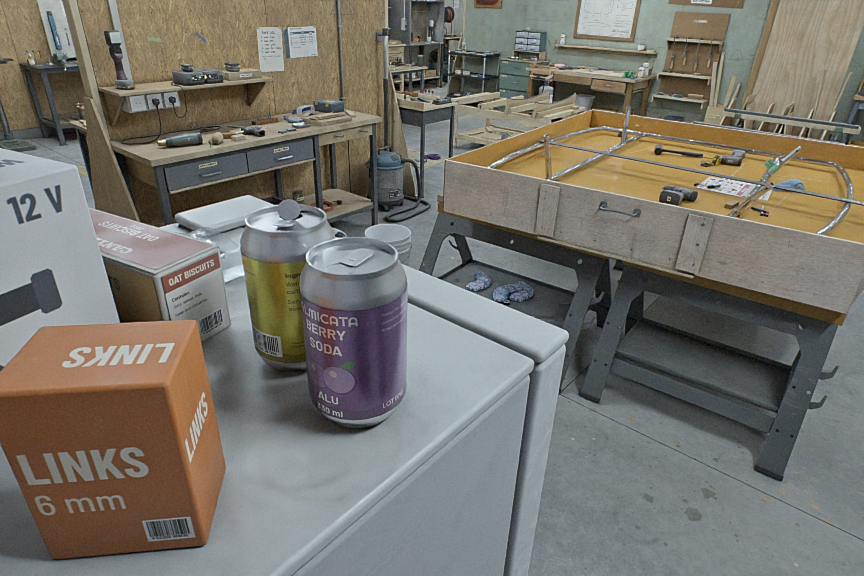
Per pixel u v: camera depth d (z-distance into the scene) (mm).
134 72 3404
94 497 261
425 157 5470
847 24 6379
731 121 7301
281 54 4126
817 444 2511
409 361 437
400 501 347
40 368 245
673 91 7889
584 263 2791
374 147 4376
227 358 434
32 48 6712
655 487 2264
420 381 415
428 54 11963
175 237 449
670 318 3469
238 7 3767
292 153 3807
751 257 2225
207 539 288
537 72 8170
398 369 356
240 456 343
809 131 6684
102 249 425
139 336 269
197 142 3357
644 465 2369
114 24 3221
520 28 9073
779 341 3267
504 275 3432
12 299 333
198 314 437
